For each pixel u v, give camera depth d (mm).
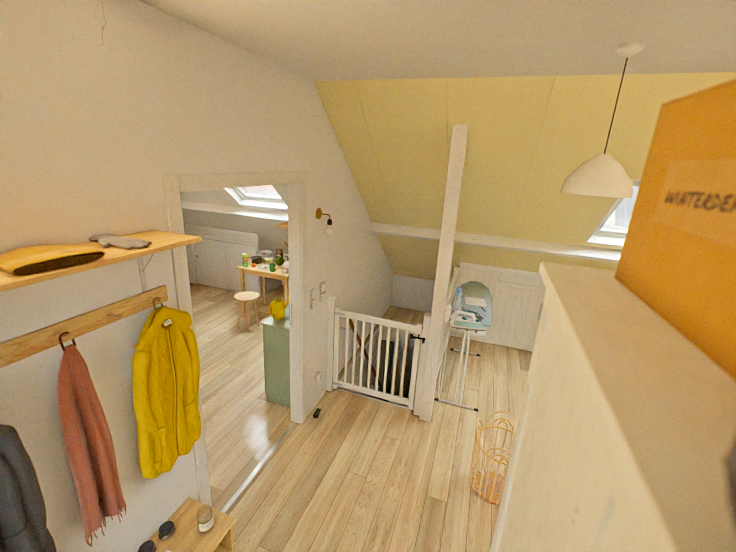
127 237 1226
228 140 1747
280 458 2683
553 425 609
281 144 2175
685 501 236
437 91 2233
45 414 1153
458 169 2508
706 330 434
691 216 496
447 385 3675
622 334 475
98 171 1198
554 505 535
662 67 1691
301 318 2755
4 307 1012
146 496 1591
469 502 2416
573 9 1131
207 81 1573
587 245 3381
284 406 3240
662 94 1888
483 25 1299
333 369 3399
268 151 2063
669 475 256
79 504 1305
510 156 2582
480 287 3954
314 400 3235
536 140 2387
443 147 2674
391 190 3381
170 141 1442
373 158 3009
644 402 336
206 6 1261
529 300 4278
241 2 1212
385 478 2562
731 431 304
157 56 1336
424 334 2976
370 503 2370
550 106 2125
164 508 1704
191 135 1535
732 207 419
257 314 4652
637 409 325
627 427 302
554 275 722
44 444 1164
